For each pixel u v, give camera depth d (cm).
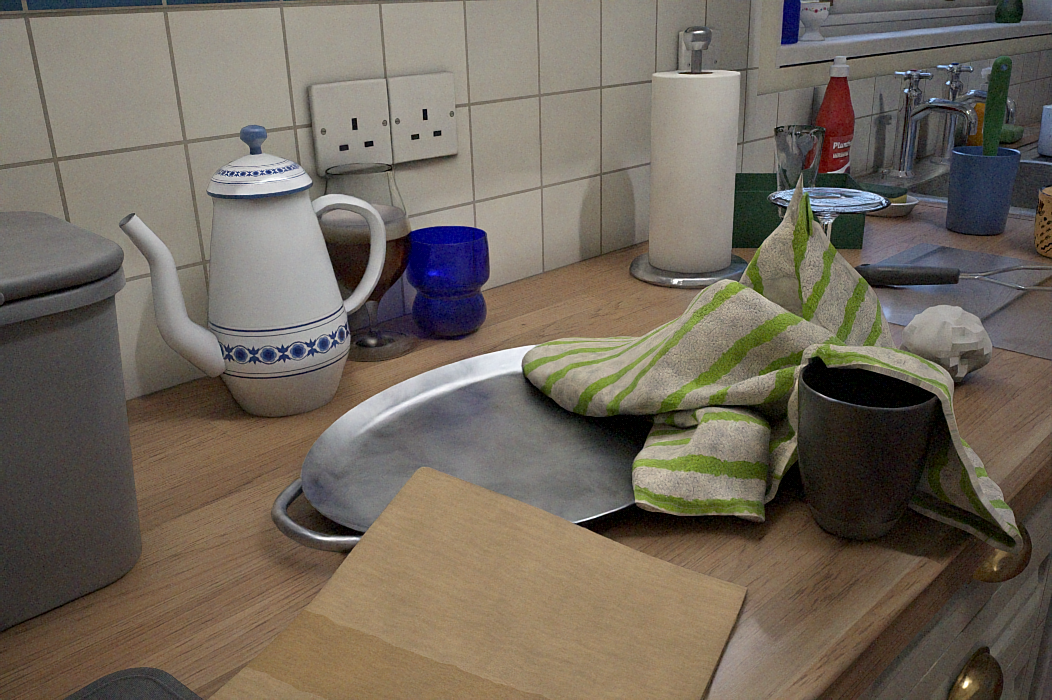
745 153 138.0
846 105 142.9
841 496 54.1
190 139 78.1
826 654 46.7
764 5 133.6
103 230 74.8
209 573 55.1
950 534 56.6
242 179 69.5
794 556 55.0
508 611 49.5
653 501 56.3
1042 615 97.3
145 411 77.7
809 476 55.6
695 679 44.7
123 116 73.7
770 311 61.5
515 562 52.4
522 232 108.9
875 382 58.3
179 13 74.8
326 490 62.1
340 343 75.8
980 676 78.6
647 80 118.1
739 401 61.2
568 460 66.4
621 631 48.2
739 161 137.4
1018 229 126.8
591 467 65.3
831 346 57.1
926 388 52.5
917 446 52.4
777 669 45.8
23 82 68.0
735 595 50.7
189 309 81.8
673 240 106.3
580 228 115.9
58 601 51.9
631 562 52.9
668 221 106.0
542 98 105.9
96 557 52.8
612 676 45.1
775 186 130.3
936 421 58.5
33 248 50.0
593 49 109.8
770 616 49.8
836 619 49.3
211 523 60.5
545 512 55.5
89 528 51.9
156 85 74.9
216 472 67.1
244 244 70.5
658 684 44.5
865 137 163.9
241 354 72.3
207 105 78.4
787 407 60.8
